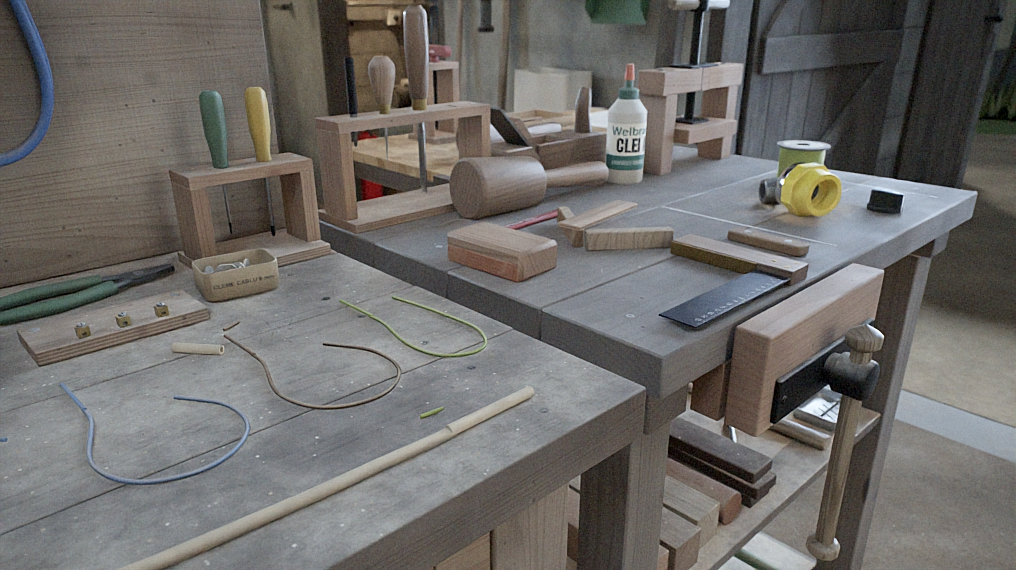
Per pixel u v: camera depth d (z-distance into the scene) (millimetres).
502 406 492
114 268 764
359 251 876
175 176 721
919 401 2186
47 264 729
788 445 1094
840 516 1282
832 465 721
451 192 951
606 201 1020
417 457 447
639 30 2435
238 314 652
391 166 1285
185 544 365
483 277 738
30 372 551
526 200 957
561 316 648
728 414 660
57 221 725
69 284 691
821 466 1046
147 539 380
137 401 510
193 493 415
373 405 504
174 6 745
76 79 703
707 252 770
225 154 734
